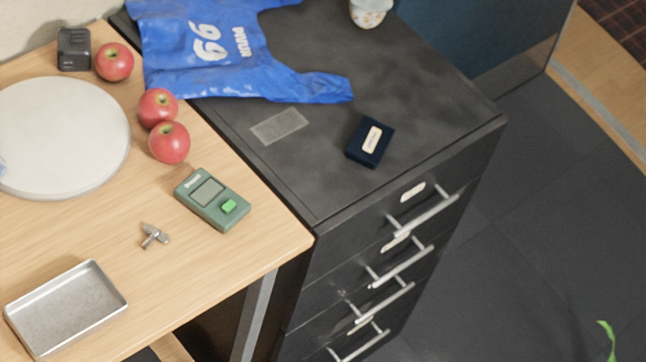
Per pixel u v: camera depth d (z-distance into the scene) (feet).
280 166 5.042
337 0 5.685
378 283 5.636
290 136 5.141
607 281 8.056
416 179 5.042
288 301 5.546
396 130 5.157
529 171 8.674
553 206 8.470
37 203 4.964
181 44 5.420
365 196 4.965
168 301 4.665
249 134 5.152
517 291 8.026
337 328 6.381
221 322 6.604
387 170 5.021
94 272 4.739
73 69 5.375
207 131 5.167
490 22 7.553
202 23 5.545
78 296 4.678
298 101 5.256
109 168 4.979
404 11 6.565
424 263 6.454
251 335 5.748
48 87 5.256
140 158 5.087
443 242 6.342
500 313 7.924
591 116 9.051
